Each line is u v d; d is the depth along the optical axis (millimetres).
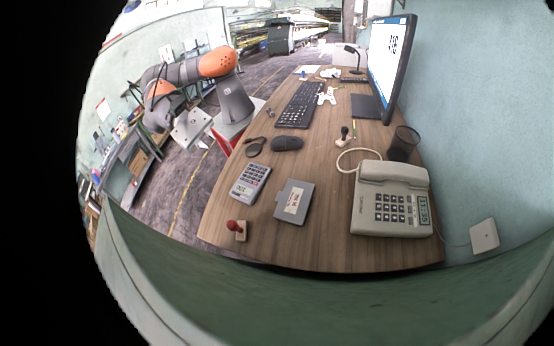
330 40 8002
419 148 499
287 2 11925
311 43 6797
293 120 538
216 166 1290
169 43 941
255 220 316
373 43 543
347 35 2992
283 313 56
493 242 132
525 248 53
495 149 176
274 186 382
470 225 220
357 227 288
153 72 215
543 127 61
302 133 521
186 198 1001
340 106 649
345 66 1094
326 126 551
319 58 4026
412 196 335
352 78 829
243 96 708
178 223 817
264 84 2622
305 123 533
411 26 214
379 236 311
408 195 334
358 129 548
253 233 295
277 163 431
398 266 263
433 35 319
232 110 686
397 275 319
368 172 339
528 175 96
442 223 322
